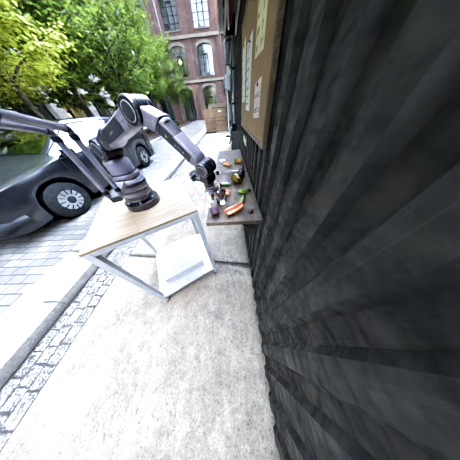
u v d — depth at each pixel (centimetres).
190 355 92.0
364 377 16.0
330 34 20.0
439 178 9.4
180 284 116.6
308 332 31.3
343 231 19.7
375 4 13.1
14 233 168.7
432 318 11.2
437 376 10.0
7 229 160.6
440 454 10.3
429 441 10.6
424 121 10.9
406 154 12.3
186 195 85.0
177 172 375.9
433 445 10.4
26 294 134.4
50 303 114.4
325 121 20.3
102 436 70.9
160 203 79.8
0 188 158.9
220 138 755.2
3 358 89.1
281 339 51.6
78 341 102.4
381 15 13.2
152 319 109.9
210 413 73.8
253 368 85.3
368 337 16.8
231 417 72.4
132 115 36.8
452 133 9.7
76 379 87.3
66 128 34.5
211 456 64.6
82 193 241.8
